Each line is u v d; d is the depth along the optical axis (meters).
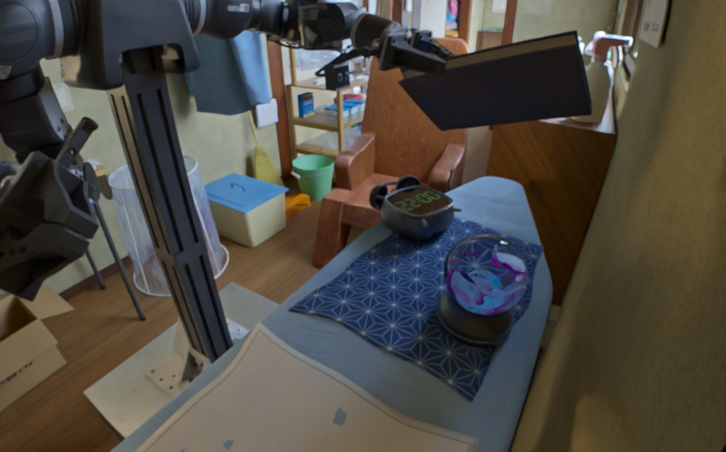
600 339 0.408
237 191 2.055
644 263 0.322
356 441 0.354
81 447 1.039
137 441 0.349
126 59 0.437
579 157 0.899
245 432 0.362
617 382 0.285
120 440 0.781
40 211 0.209
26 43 0.322
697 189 0.231
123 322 1.528
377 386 0.412
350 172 1.788
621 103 0.933
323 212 1.779
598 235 0.720
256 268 1.859
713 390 0.133
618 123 0.894
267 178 2.424
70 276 1.627
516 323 0.490
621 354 0.303
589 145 0.874
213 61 1.663
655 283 0.272
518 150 0.977
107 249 1.760
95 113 1.544
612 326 0.371
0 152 1.258
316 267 1.845
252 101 1.641
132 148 0.504
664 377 0.195
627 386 0.257
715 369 0.138
